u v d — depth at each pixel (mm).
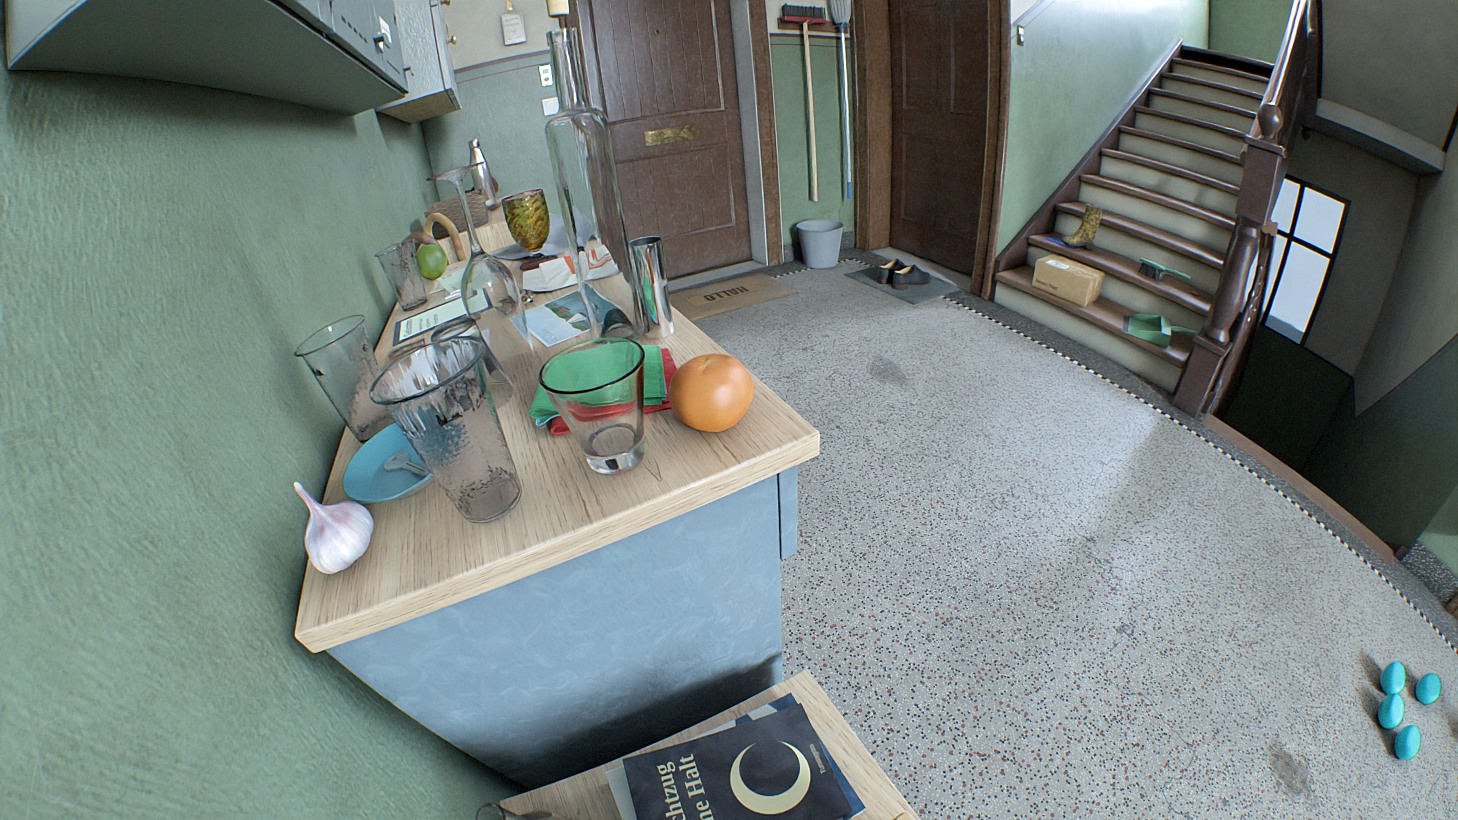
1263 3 1573
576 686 407
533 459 360
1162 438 1369
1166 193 1942
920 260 2928
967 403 1652
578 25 1758
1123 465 1299
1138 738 662
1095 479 1272
